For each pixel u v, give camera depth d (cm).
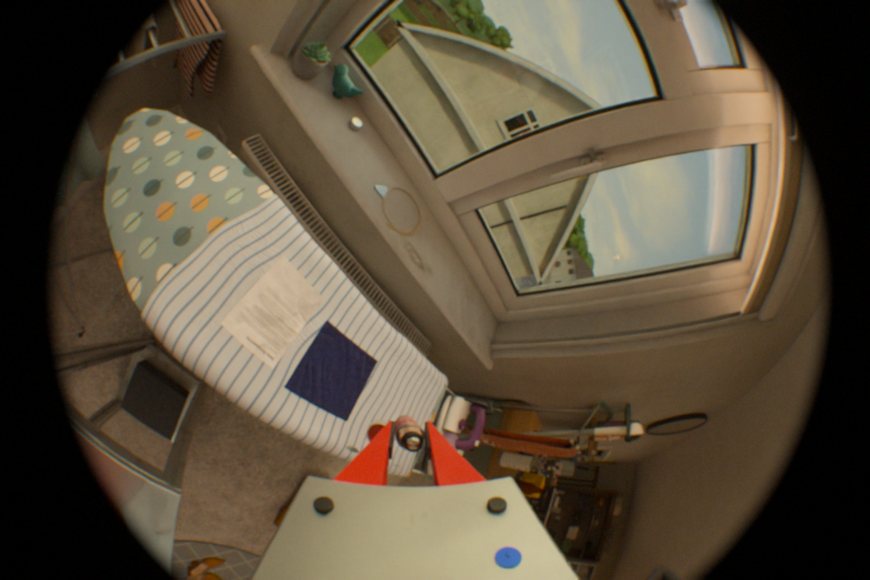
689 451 76.7
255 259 32.1
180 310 20.0
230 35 18.9
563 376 77.9
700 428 72.0
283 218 37.1
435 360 109.6
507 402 113.4
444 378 70.3
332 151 42.1
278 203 36.5
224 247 27.3
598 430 59.2
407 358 58.6
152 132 11.9
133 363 29.6
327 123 41.0
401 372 56.1
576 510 223.8
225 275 27.2
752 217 20.0
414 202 63.1
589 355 62.6
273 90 33.9
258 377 29.2
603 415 95.4
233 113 40.9
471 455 99.8
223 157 26.0
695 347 39.6
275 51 26.5
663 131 25.8
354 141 47.4
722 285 36.2
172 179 18.0
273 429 85.0
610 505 180.5
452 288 72.0
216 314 25.2
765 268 16.2
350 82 39.9
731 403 43.1
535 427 105.8
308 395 35.9
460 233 71.0
